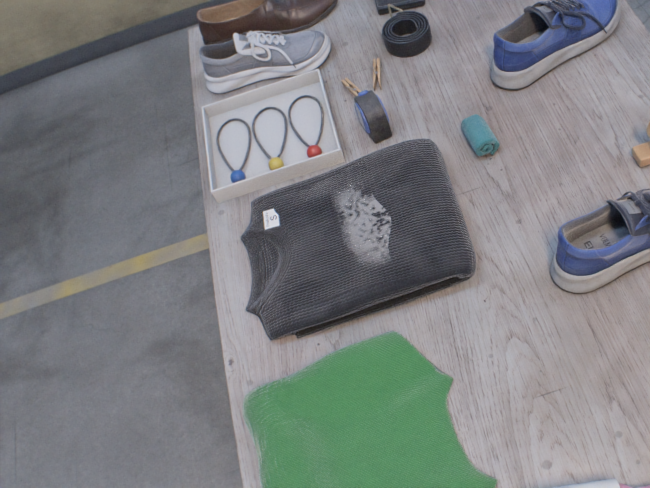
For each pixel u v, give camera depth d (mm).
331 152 1182
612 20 1298
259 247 1117
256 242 1123
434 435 918
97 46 2802
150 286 2168
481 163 1175
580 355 971
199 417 1907
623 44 1300
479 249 1083
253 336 1037
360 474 891
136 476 1825
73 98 2718
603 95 1233
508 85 1249
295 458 878
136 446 1874
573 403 934
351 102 1286
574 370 960
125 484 1814
